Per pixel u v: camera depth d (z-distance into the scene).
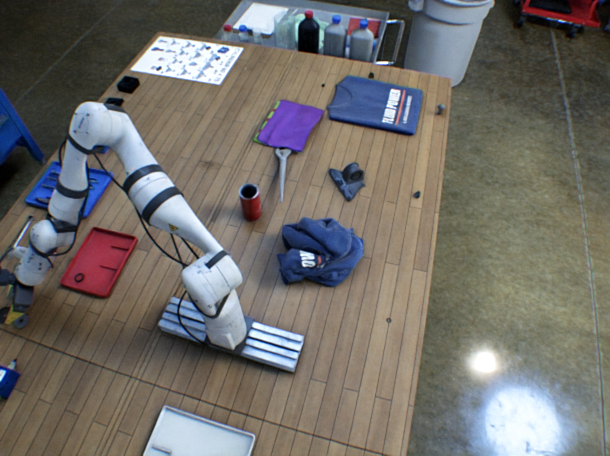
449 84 1.746
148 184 0.843
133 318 1.155
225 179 1.443
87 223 1.339
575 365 1.952
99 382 1.053
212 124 1.601
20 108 3.050
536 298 2.160
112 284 1.199
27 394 1.029
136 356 1.094
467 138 2.840
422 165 1.481
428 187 1.423
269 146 1.532
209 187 1.423
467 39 2.804
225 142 1.545
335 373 1.072
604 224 2.432
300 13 2.262
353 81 1.728
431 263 1.255
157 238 1.306
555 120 2.961
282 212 1.363
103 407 1.017
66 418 0.999
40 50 3.500
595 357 1.971
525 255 2.311
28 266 1.016
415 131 1.579
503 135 2.861
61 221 1.005
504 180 2.626
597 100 3.108
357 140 1.550
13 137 2.413
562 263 2.280
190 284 0.803
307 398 1.036
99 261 1.255
